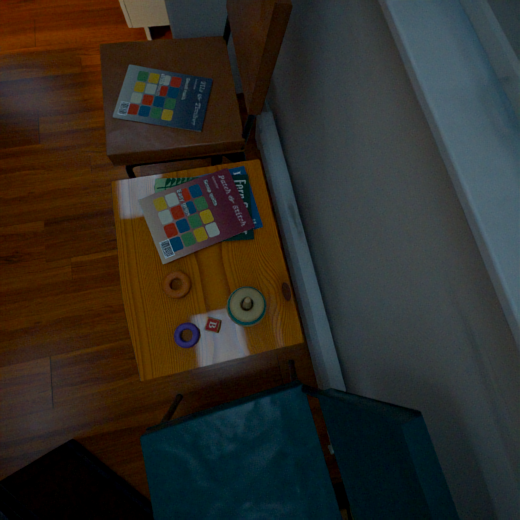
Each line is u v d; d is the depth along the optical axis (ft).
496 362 1.330
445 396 1.732
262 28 2.073
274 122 4.162
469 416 1.568
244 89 2.719
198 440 2.331
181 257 2.668
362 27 1.808
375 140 1.918
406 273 1.877
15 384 3.620
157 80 3.082
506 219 1.206
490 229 1.188
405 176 1.696
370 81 1.840
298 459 2.365
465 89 1.354
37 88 4.628
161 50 3.195
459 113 1.317
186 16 3.539
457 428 1.682
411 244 1.768
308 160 3.257
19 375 3.648
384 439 1.447
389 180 1.857
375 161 1.968
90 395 3.670
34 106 4.548
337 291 3.180
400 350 2.133
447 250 1.490
